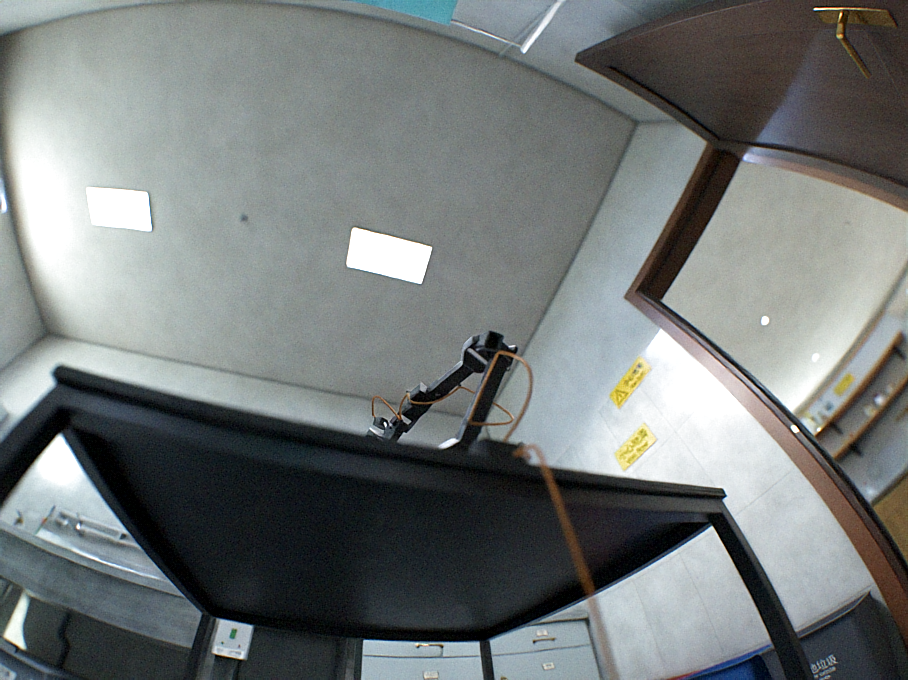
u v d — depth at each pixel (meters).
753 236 2.840
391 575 0.637
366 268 2.324
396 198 2.027
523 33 1.100
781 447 0.779
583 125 1.694
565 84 1.546
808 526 0.629
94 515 1.588
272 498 0.435
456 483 0.369
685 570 1.027
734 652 0.707
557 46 1.126
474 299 2.505
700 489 0.482
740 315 3.537
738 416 0.972
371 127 1.745
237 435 0.330
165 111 1.559
